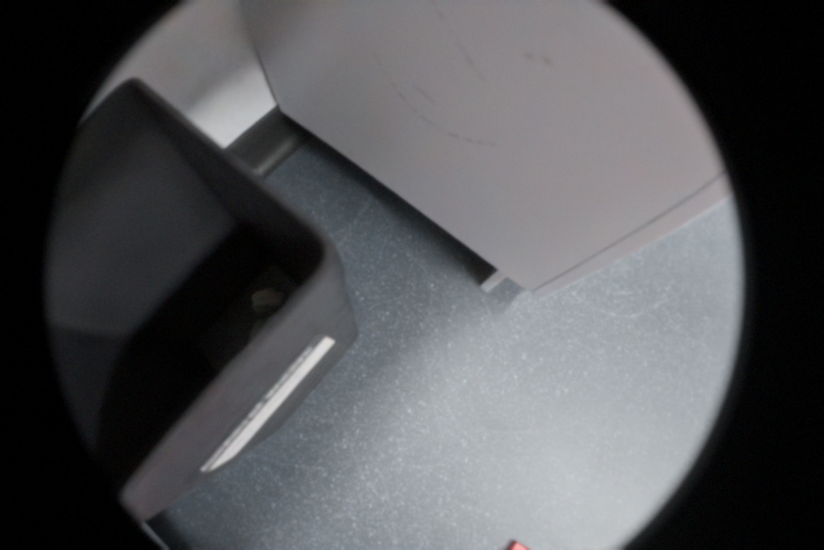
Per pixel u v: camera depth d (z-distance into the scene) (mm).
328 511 453
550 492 463
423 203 462
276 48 386
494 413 498
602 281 565
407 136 361
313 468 471
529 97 219
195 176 330
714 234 603
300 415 493
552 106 212
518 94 223
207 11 334
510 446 484
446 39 225
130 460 227
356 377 512
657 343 533
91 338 313
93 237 269
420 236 585
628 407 500
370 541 441
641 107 167
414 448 482
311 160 629
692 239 596
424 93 288
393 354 523
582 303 553
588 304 552
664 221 217
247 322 530
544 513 453
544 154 251
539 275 399
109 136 228
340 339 368
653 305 553
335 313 249
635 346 531
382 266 567
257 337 154
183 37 336
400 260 571
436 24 219
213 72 409
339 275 188
